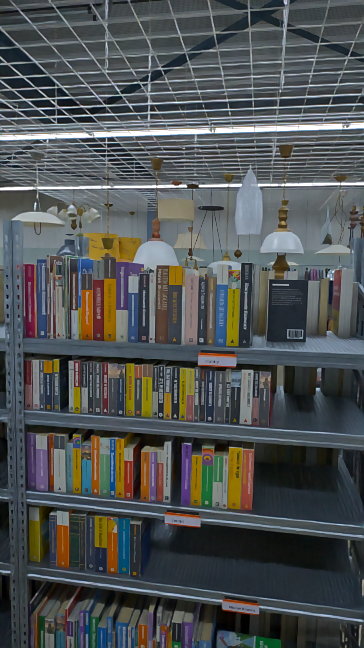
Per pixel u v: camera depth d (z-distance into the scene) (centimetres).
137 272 157.5
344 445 138.6
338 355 136.2
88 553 159.9
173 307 145.2
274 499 156.5
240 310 142.2
